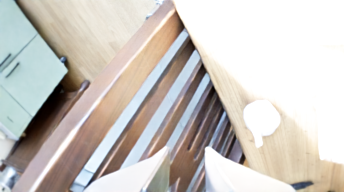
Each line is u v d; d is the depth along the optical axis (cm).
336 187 49.0
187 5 29.5
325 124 28.7
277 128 40.7
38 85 154.9
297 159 45.6
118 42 151.7
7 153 173.6
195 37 32.8
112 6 131.7
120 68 26.2
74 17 147.7
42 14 155.4
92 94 24.9
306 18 22.0
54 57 166.9
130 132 29.0
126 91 26.5
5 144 173.2
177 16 32.4
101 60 171.0
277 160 48.2
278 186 7.7
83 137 22.5
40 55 157.1
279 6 22.3
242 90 37.0
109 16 138.0
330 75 29.0
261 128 35.0
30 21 165.6
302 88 32.4
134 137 29.6
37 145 163.0
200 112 41.5
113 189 7.7
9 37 137.2
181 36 100.3
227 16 28.7
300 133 39.5
